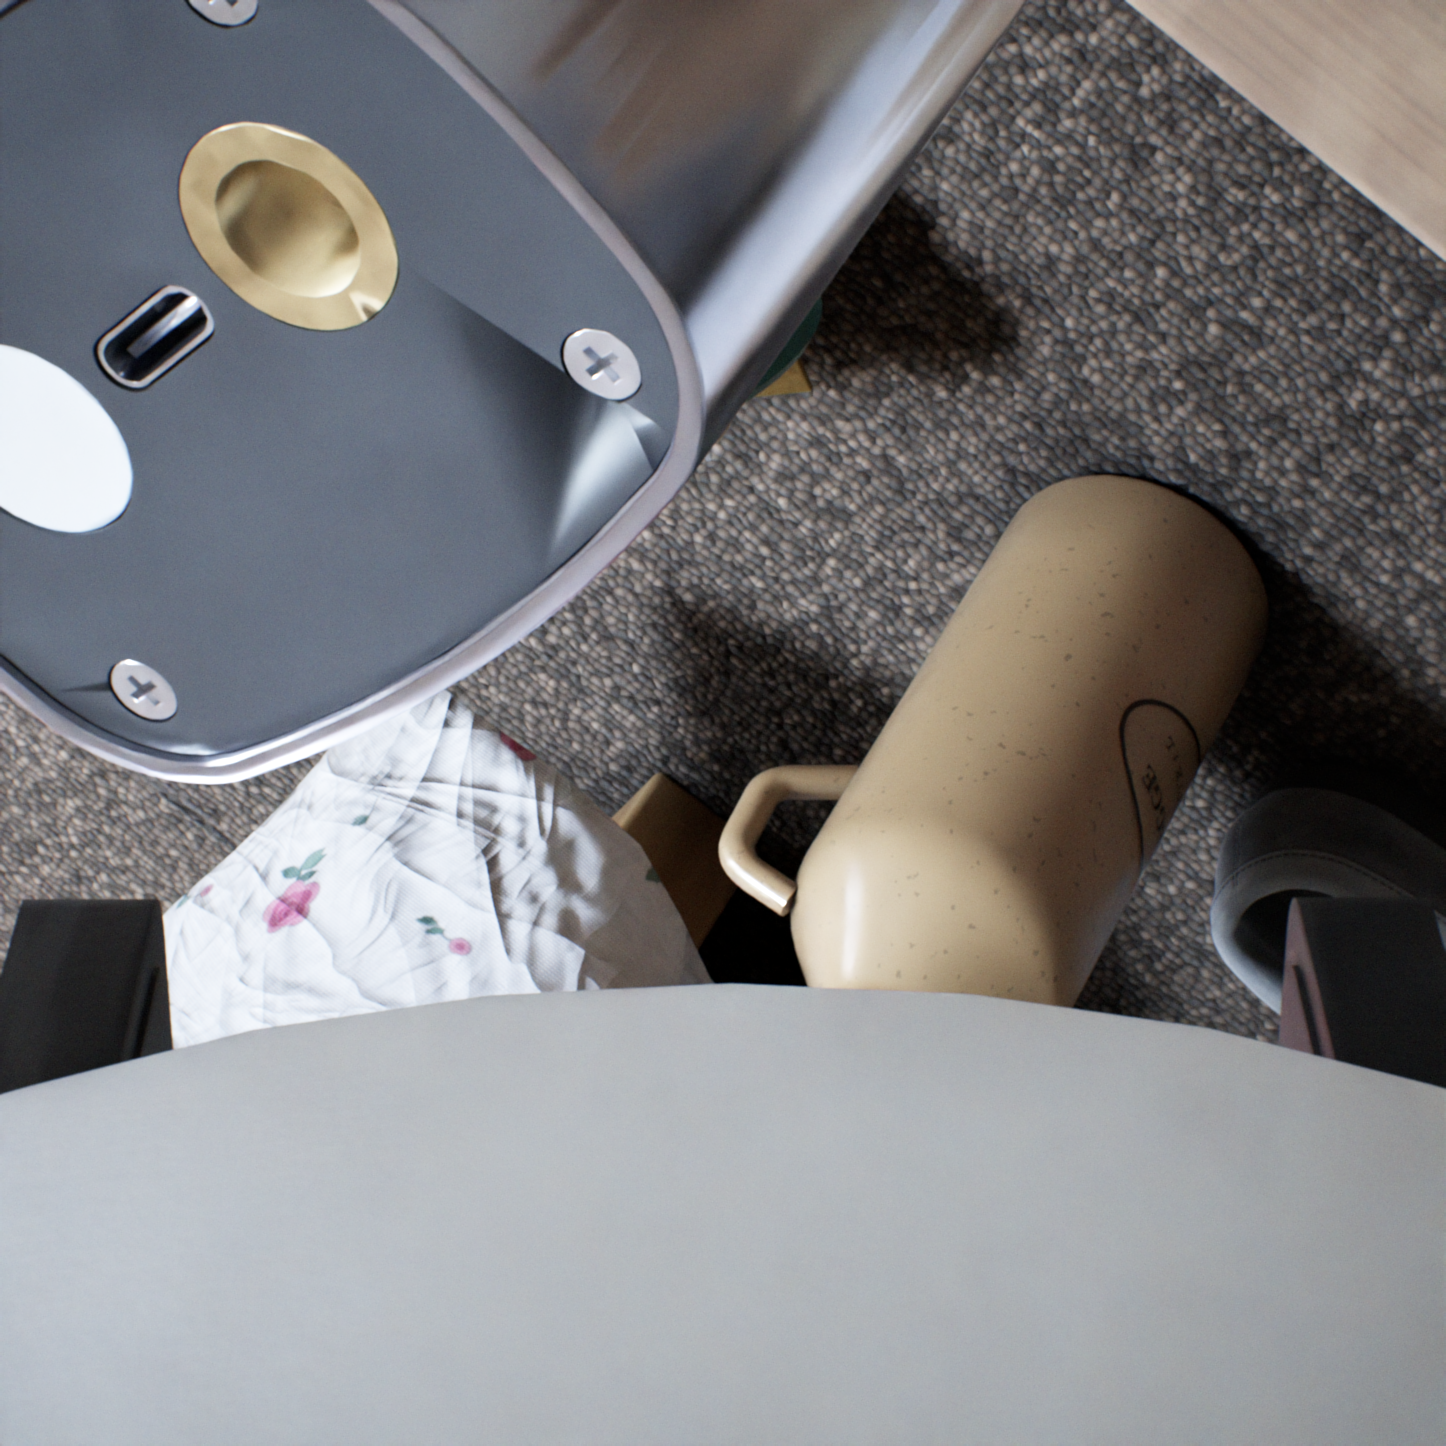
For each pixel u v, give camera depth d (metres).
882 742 1.296
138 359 0.222
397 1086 0.093
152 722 0.238
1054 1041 0.096
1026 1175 0.089
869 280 1.360
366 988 1.331
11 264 0.218
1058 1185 0.089
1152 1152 0.091
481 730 1.378
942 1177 0.089
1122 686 1.300
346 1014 1.324
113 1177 0.092
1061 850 1.255
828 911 1.252
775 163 0.208
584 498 0.212
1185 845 1.464
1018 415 1.370
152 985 0.127
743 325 0.206
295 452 0.219
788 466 1.427
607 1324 0.084
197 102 0.206
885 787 1.266
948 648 1.321
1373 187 0.365
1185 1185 0.090
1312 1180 0.091
